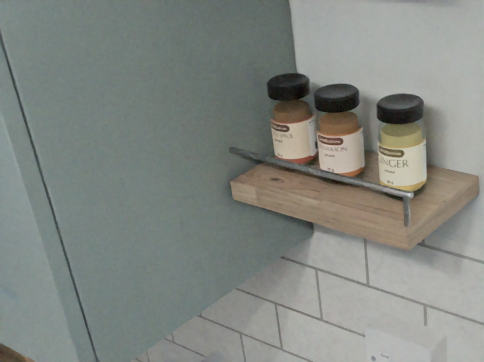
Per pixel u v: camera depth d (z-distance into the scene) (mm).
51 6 644
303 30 855
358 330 1032
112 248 759
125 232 766
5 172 679
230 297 1162
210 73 791
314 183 826
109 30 691
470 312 906
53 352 792
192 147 800
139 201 768
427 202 774
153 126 756
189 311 862
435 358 940
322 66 863
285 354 1149
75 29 666
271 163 873
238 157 853
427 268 912
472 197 811
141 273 795
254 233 907
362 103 855
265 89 855
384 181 782
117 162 736
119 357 804
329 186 818
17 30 628
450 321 930
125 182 749
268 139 881
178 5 738
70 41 665
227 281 895
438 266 901
